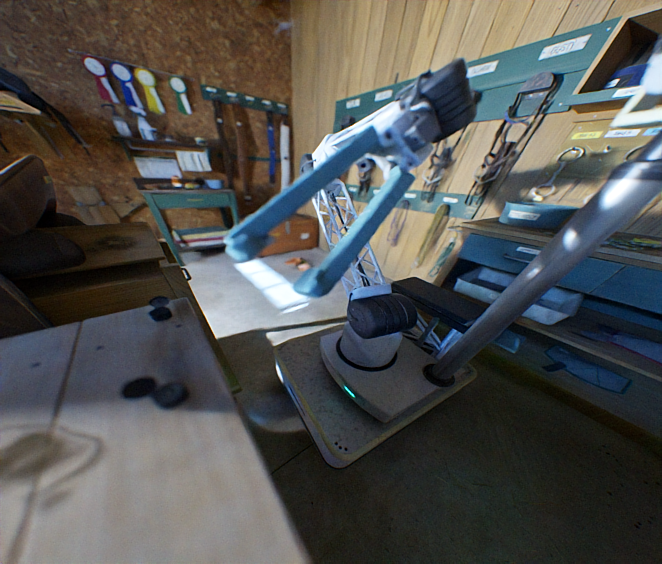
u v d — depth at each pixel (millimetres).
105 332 297
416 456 743
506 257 832
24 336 283
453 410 898
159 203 1670
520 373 1040
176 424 195
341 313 1491
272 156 2253
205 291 1673
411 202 1548
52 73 1330
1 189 318
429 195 1432
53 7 1210
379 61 1364
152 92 1573
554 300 1088
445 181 1344
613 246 670
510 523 607
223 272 1996
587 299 1051
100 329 302
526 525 605
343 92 1642
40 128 1388
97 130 1560
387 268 2003
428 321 1313
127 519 142
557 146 949
